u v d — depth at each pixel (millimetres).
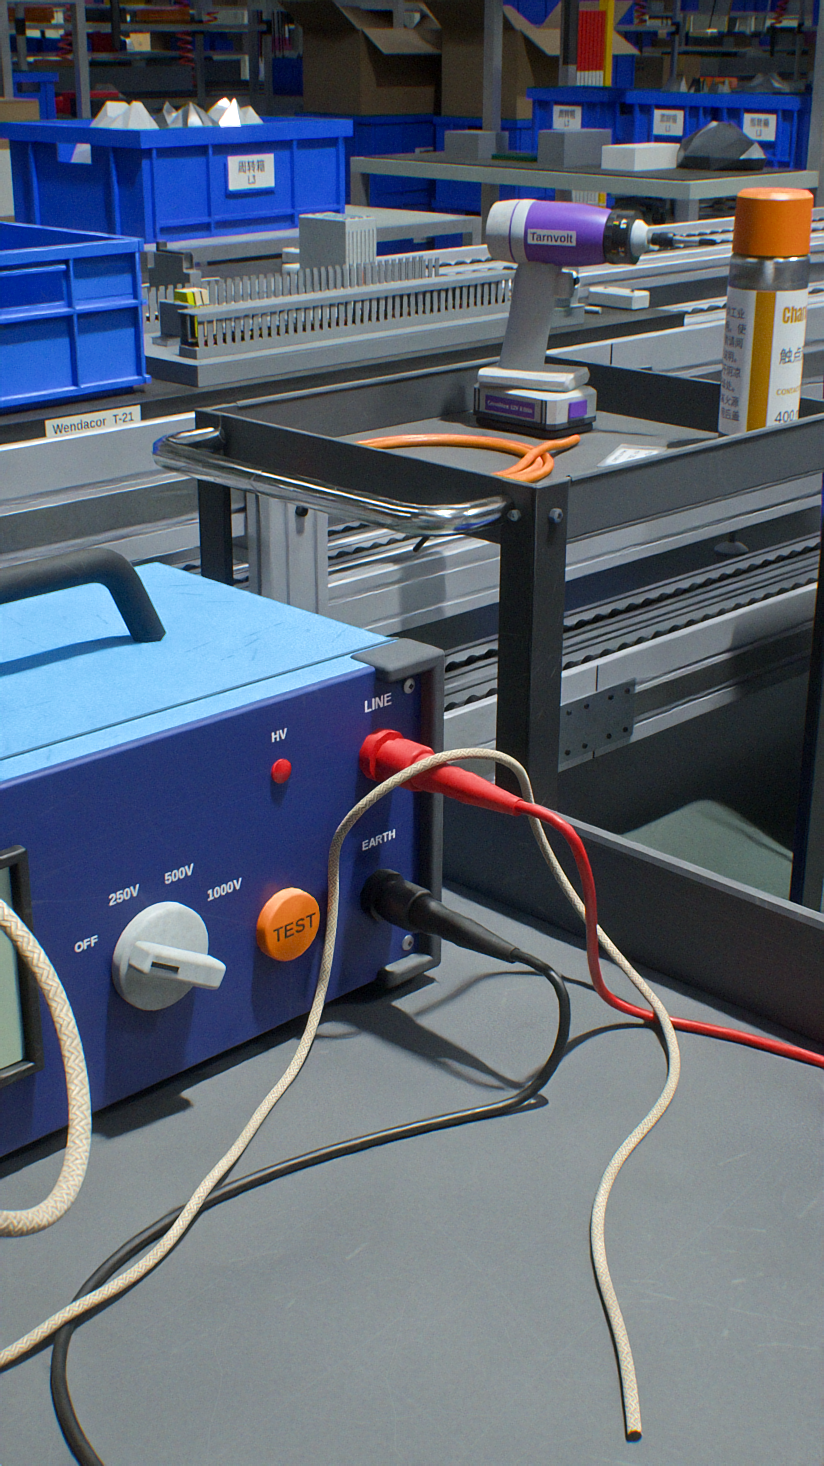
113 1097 562
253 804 571
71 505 1730
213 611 650
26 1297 490
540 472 1456
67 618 642
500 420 1632
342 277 2255
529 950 675
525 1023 626
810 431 1475
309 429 1584
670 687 2518
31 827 512
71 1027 294
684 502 1379
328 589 2003
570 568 2295
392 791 616
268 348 1935
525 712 1311
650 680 2492
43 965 300
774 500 2579
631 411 1694
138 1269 494
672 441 1598
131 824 538
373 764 598
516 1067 600
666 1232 518
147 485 1789
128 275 1780
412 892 609
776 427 1438
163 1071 574
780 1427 446
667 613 2658
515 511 1263
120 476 1763
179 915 553
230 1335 477
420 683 611
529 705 1307
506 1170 546
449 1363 467
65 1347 467
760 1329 479
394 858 626
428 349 2072
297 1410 451
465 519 1236
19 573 573
